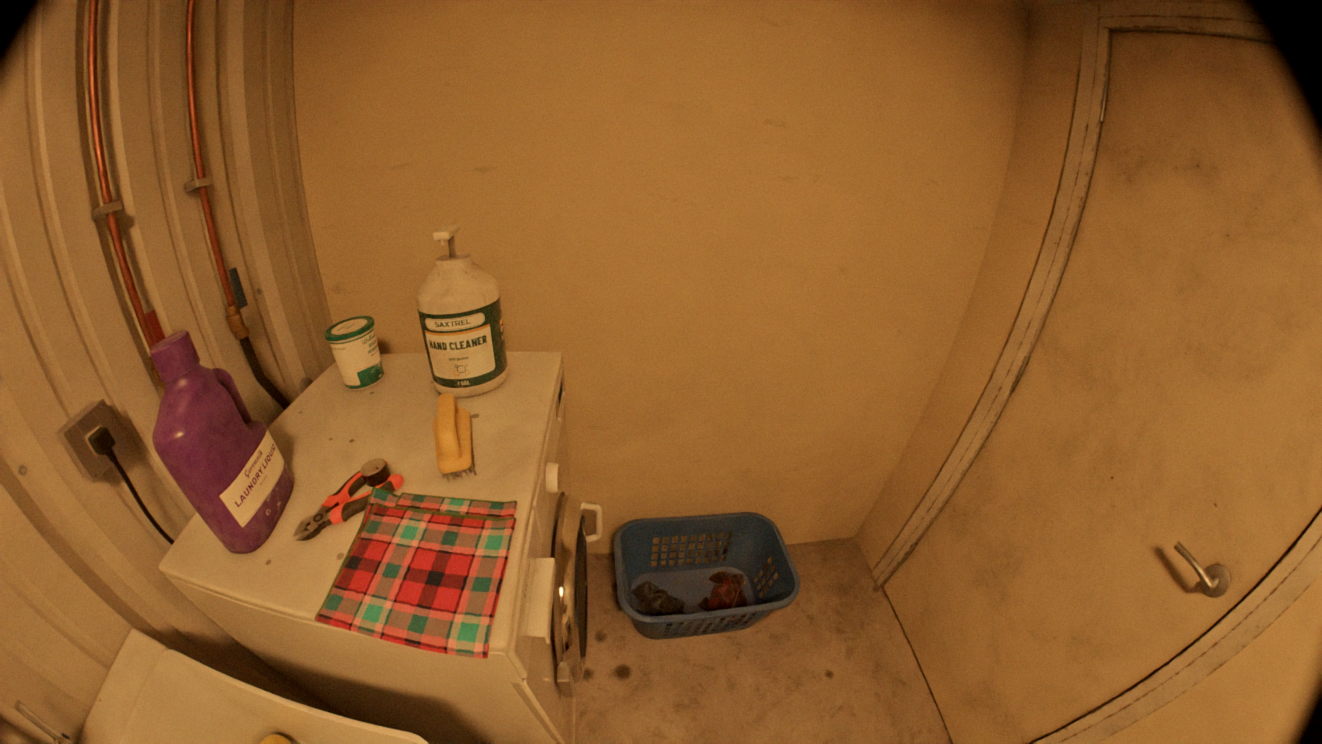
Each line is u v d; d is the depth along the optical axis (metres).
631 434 1.172
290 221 0.652
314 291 0.788
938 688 0.946
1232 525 0.206
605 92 0.661
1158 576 0.354
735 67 0.637
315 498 0.459
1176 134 0.227
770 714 0.994
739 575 1.419
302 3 0.405
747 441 1.221
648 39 0.598
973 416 0.967
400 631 0.329
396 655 0.366
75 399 0.201
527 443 0.605
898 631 1.205
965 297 0.965
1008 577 0.785
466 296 0.600
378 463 0.481
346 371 0.668
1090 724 0.389
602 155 0.739
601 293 0.922
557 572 0.676
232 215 0.476
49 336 0.149
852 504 1.466
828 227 0.851
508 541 0.440
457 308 0.600
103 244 0.217
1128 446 0.475
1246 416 0.196
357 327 0.658
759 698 1.041
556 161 0.738
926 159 0.739
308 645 0.375
